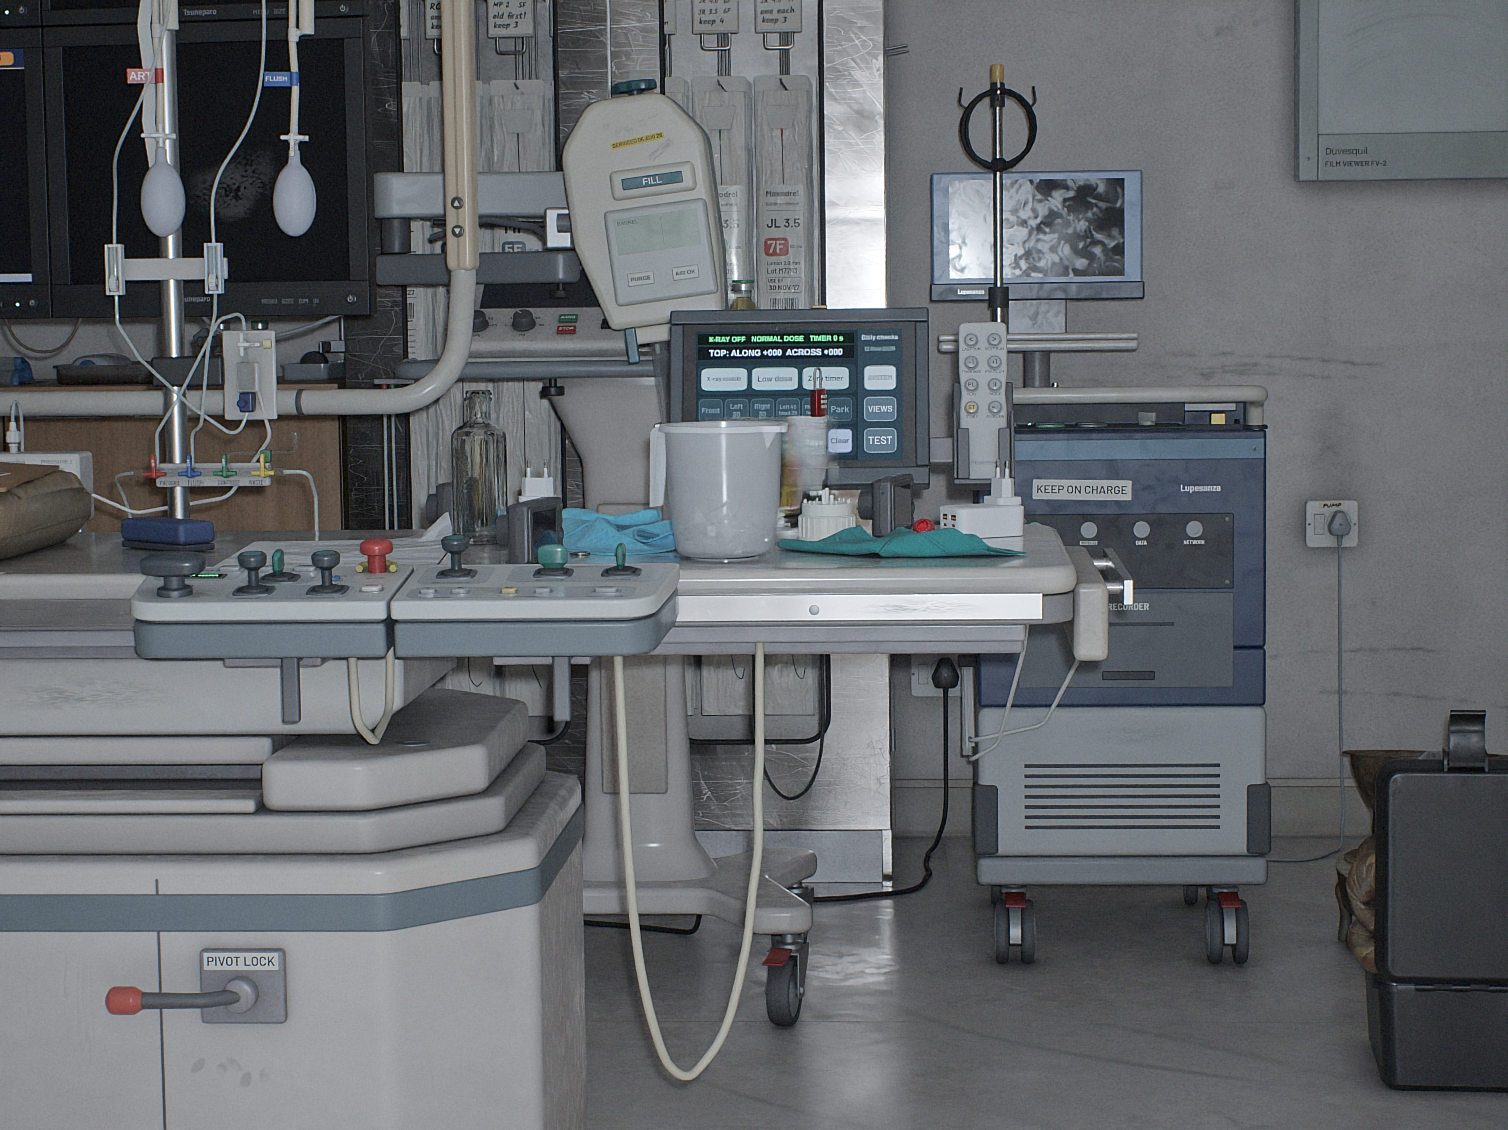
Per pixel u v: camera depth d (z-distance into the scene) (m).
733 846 5.299
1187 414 4.816
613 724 4.472
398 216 4.437
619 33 5.116
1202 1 5.548
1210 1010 4.336
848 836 5.285
